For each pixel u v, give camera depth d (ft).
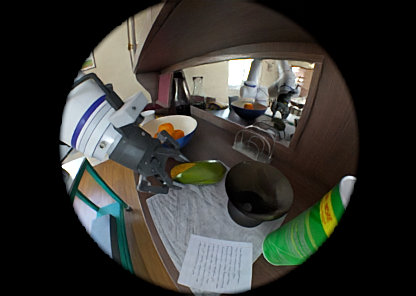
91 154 0.328
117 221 2.077
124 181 4.042
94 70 3.001
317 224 0.193
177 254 0.447
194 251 0.466
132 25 1.038
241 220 0.587
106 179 3.998
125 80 4.228
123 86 4.302
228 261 0.418
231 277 0.343
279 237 0.353
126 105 0.270
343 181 0.185
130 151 0.452
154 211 0.661
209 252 0.463
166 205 0.709
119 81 4.056
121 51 3.387
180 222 0.612
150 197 0.752
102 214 2.117
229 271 0.371
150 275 1.531
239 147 1.296
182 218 0.636
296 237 0.254
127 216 2.812
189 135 1.058
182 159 0.847
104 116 0.327
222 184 0.873
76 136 0.258
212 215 0.658
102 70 3.260
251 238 0.517
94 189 3.423
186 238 0.529
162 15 0.354
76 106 0.234
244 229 0.568
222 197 0.773
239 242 0.503
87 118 0.273
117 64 3.592
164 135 0.739
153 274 1.569
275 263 0.345
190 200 0.752
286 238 0.304
